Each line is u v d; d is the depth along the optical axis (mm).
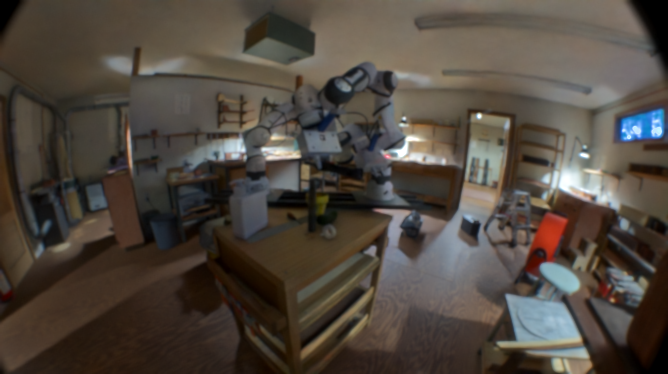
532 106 2396
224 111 2594
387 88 879
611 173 1176
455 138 3583
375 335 1144
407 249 2263
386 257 2100
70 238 1622
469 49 1719
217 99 2489
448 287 1562
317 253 644
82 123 2246
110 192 1485
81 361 468
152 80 1772
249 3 1272
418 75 3045
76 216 2124
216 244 841
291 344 594
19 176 740
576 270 1368
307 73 3501
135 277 1369
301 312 665
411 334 1126
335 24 1737
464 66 2224
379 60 2662
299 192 1283
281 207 1070
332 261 652
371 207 1087
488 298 1343
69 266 1145
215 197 1173
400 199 1172
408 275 1778
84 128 2312
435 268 1865
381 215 1005
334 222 900
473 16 1092
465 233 2670
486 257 1988
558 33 688
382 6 1325
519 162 2575
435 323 1192
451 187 3300
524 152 2717
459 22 1210
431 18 1331
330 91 620
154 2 871
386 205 1060
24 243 783
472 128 6899
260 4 1313
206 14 1302
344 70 3268
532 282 1362
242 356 934
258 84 3022
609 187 1219
